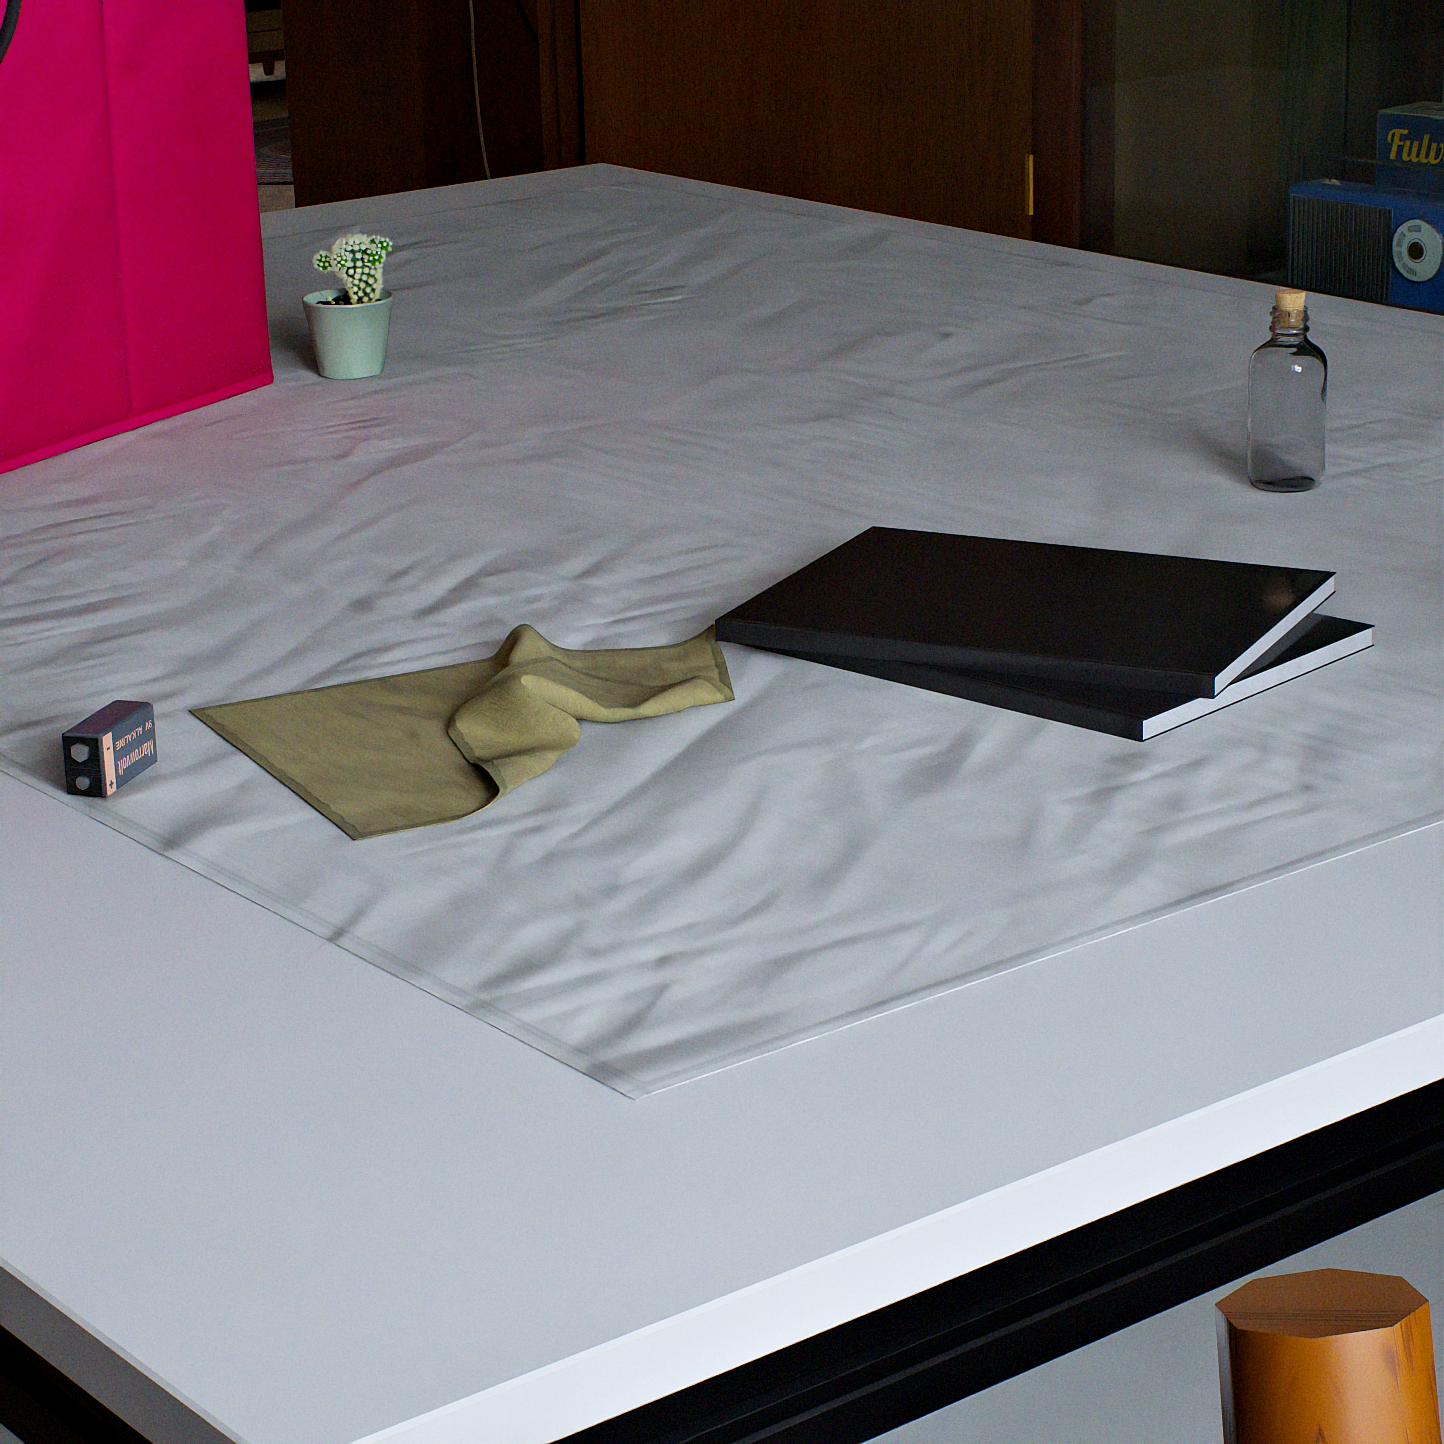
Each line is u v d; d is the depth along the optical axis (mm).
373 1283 971
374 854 1300
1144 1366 1874
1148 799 1335
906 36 3139
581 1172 1036
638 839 1308
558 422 1967
